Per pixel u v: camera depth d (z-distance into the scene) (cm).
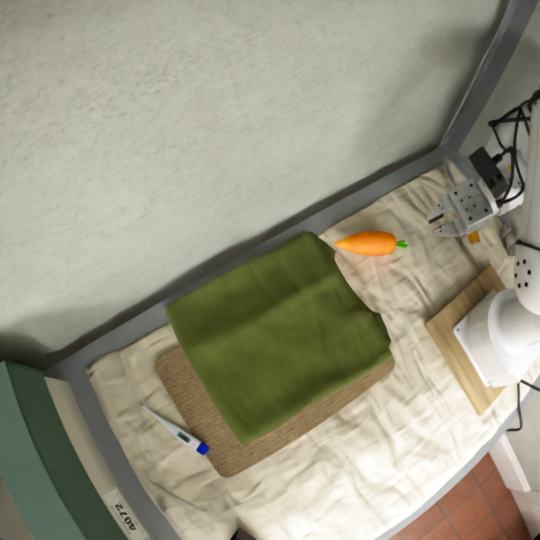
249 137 37.1
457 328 50.5
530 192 27.1
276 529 40.0
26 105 17.9
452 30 35.8
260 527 40.1
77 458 35.5
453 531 95.7
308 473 43.8
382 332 51.5
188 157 34.3
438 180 63.9
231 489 42.6
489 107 56.2
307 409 47.2
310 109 38.4
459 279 55.6
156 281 52.7
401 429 46.1
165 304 53.7
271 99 33.5
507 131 41.5
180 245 48.1
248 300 52.6
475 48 42.7
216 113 31.1
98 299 46.3
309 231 58.9
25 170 22.3
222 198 44.5
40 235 29.3
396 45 34.6
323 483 43.1
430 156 66.6
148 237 41.9
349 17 27.5
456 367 48.2
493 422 45.3
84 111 22.0
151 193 35.5
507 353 41.5
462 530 95.2
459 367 48.2
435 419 46.4
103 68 19.9
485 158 41.3
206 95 28.4
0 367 31.3
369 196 61.9
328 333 50.8
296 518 40.8
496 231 59.6
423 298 54.3
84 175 27.4
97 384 48.0
